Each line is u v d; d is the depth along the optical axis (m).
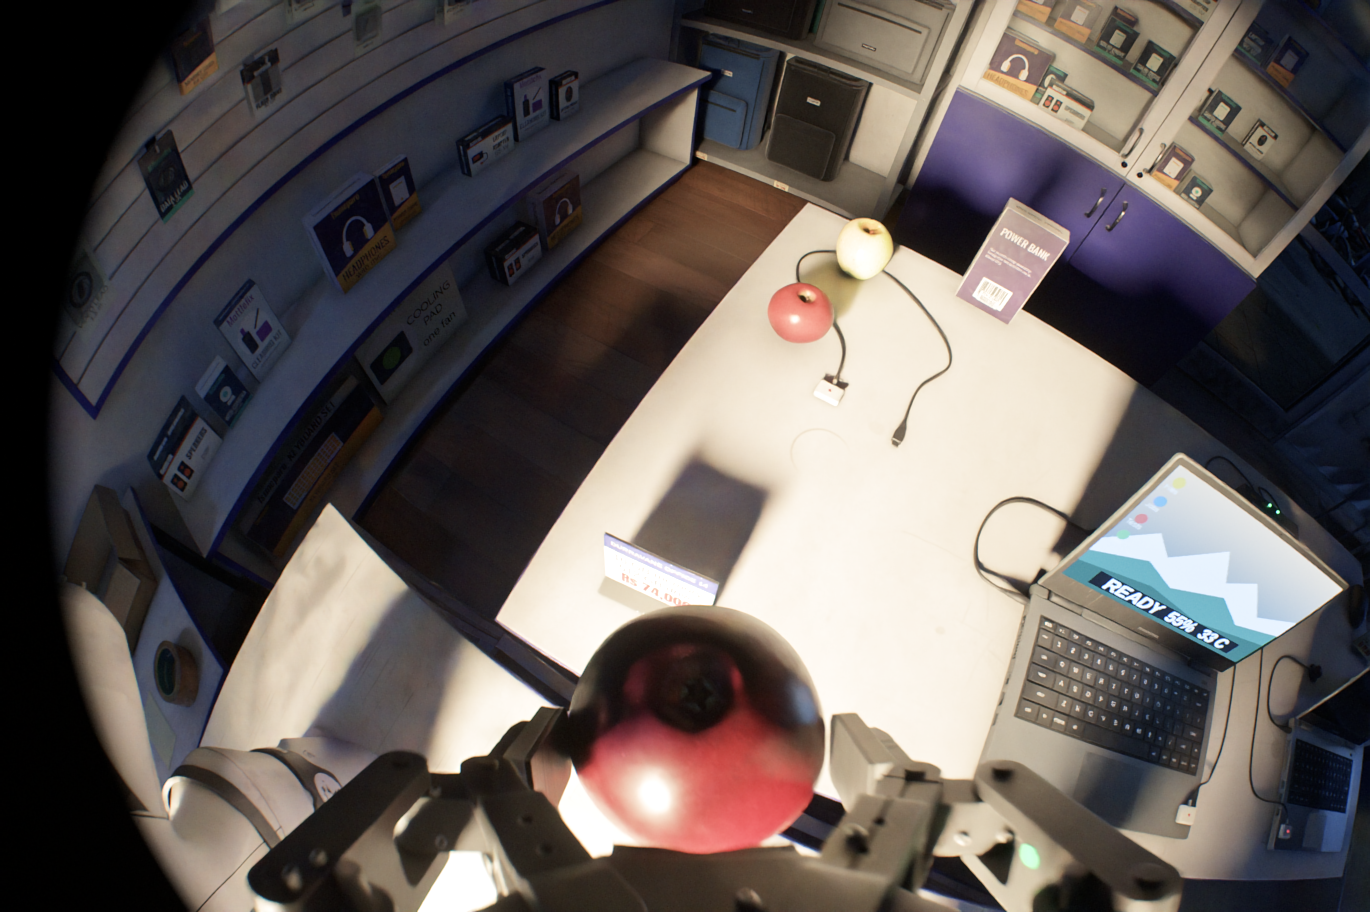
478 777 0.077
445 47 0.778
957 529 0.565
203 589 0.647
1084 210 1.507
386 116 0.766
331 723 0.324
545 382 1.399
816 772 0.127
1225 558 0.428
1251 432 2.190
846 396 0.611
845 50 1.461
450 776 0.080
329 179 0.710
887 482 0.571
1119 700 0.493
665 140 1.816
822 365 0.624
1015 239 0.632
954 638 0.506
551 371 1.420
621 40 1.367
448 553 1.114
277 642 0.333
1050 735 0.461
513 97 1.028
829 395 0.595
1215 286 1.462
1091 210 1.461
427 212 0.972
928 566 0.537
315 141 0.604
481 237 1.342
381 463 1.073
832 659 0.470
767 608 0.479
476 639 1.045
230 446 0.597
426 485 1.170
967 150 1.520
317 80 0.518
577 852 0.057
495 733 0.384
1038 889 0.065
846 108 1.685
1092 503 0.630
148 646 0.302
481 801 0.063
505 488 1.233
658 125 1.766
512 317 1.369
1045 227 0.601
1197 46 0.936
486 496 1.208
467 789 0.072
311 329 0.760
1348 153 0.873
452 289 1.202
